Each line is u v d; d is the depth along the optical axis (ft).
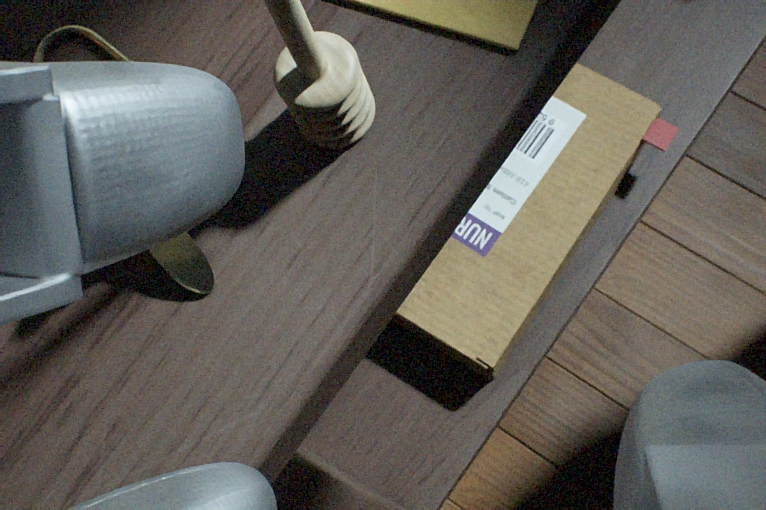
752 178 3.515
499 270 2.720
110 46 0.954
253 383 0.854
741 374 0.339
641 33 3.012
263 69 0.933
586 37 0.936
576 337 3.462
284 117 0.916
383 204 0.879
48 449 0.867
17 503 0.859
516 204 2.761
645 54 2.993
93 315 0.894
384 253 0.867
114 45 0.965
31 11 0.990
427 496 2.750
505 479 3.373
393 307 0.902
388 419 2.822
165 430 0.855
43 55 0.968
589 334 3.458
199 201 0.435
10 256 0.394
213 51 0.946
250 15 0.950
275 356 0.858
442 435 2.787
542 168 2.776
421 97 0.901
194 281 0.877
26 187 0.380
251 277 0.880
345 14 0.935
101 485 0.851
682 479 0.262
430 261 0.918
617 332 3.445
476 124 0.886
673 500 0.253
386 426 2.818
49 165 0.379
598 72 3.001
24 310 0.380
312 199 0.891
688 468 0.267
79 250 0.392
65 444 0.866
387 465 2.789
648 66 2.981
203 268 0.878
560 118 2.807
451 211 0.888
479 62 0.901
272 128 0.915
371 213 0.879
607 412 3.379
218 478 0.495
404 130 0.895
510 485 3.366
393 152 0.891
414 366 2.851
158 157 0.410
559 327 2.816
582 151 2.773
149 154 0.406
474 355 2.669
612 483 3.316
